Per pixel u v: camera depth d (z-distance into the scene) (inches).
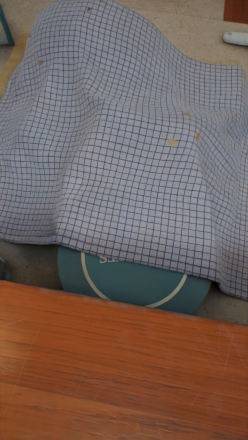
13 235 17.36
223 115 17.67
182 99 18.40
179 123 15.06
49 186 16.99
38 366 7.27
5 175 18.31
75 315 7.73
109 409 6.97
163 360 7.37
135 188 15.01
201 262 13.53
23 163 17.45
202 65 20.17
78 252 13.85
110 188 14.99
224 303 16.34
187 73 19.80
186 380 7.21
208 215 14.54
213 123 16.17
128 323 7.67
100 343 7.49
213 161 16.68
